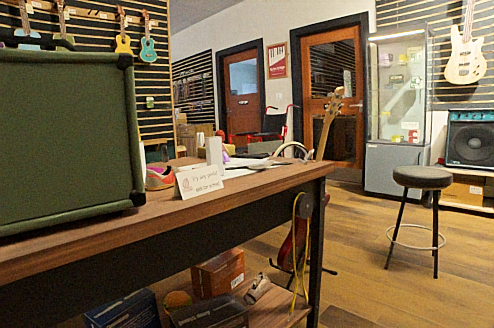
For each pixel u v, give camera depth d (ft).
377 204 8.745
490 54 7.109
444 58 7.971
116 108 1.429
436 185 4.184
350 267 5.216
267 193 2.235
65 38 6.173
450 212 7.493
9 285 1.127
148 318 2.573
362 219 7.600
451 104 8.065
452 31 7.350
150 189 2.116
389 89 8.382
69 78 1.252
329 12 10.540
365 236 6.517
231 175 2.528
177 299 3.236
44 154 1.230
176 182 1.898
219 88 16.270
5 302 1.123
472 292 4.018
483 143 6.725
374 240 6.258
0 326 1.120
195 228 1.896
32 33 5.673
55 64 1.200
